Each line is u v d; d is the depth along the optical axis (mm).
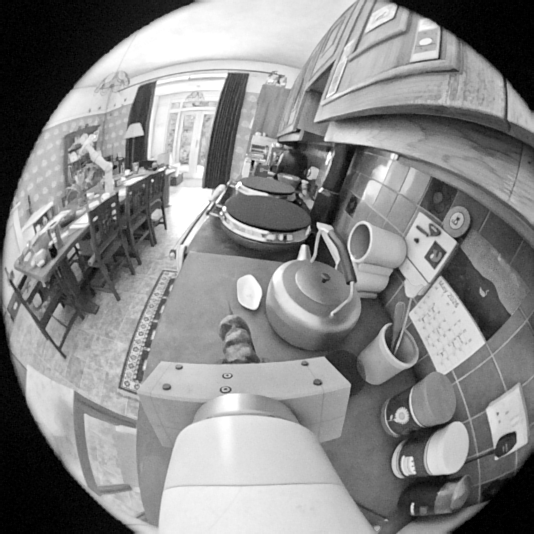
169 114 2543
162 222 1975
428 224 390
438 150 121
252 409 72
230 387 96
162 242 1863
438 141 117
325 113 328
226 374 110
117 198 874
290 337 362
